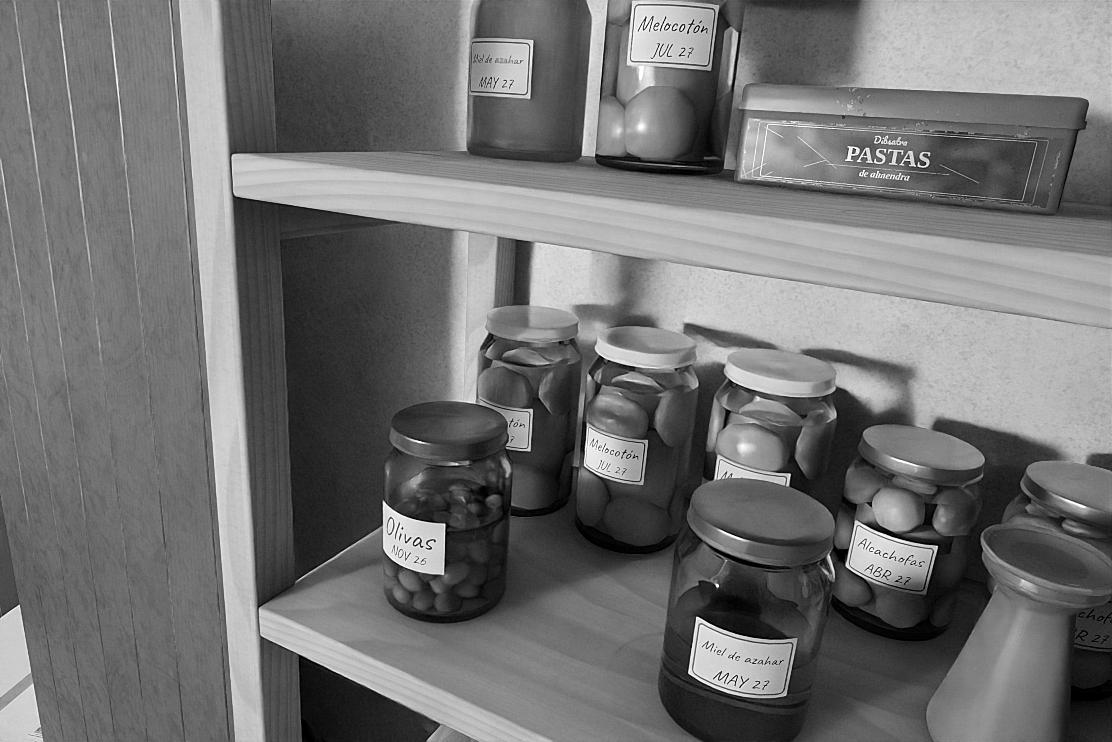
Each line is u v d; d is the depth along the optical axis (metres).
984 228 0.341
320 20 0.849
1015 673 0.439
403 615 0.568
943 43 0.586
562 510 0.735
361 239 0.898
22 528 1.273
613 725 0.479
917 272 0.306
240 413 0.520
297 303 0.972
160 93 0.727
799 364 0.613
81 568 1.137
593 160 0.665
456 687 0.501
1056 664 0.434
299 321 0.978
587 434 0.658
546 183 0.411
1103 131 0.554
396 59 0.816
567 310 0.794
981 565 0.667
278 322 0.530
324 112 0.878
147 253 0.809
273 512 0.563
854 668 0.545
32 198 0.964
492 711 0.483
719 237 0.340
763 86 0.484
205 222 0.490
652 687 0.513
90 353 0.954
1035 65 0.563
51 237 0.953
